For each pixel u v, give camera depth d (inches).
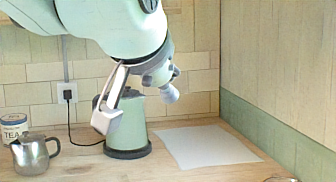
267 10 47.37
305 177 41.83
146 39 13.91
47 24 13.99
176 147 53.09
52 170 48.40
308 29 39.39
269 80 48.13
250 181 42.58
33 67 61.41
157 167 47.50
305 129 41.19
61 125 63.67
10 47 60.96
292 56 42.62
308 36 39.47
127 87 51.04
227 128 59.34
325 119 37.86
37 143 47.08
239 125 58.17
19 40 60.85
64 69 60.96
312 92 39.49
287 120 44.60
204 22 62.46
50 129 63.66
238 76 57.17
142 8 12.54
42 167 47.49
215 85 64.27
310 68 39.53
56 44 61.44
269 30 47.24
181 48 63.07
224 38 61.43
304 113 41.16
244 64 54.88
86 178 45.68
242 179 43.13
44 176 46.87
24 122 57.08
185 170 46.11
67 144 56.80
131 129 50.01
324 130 38.11
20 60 61.49
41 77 61.83
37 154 46.97
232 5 57.46
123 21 12.41
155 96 63.88
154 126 62.26
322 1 36.88
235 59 57.79
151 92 63.69
